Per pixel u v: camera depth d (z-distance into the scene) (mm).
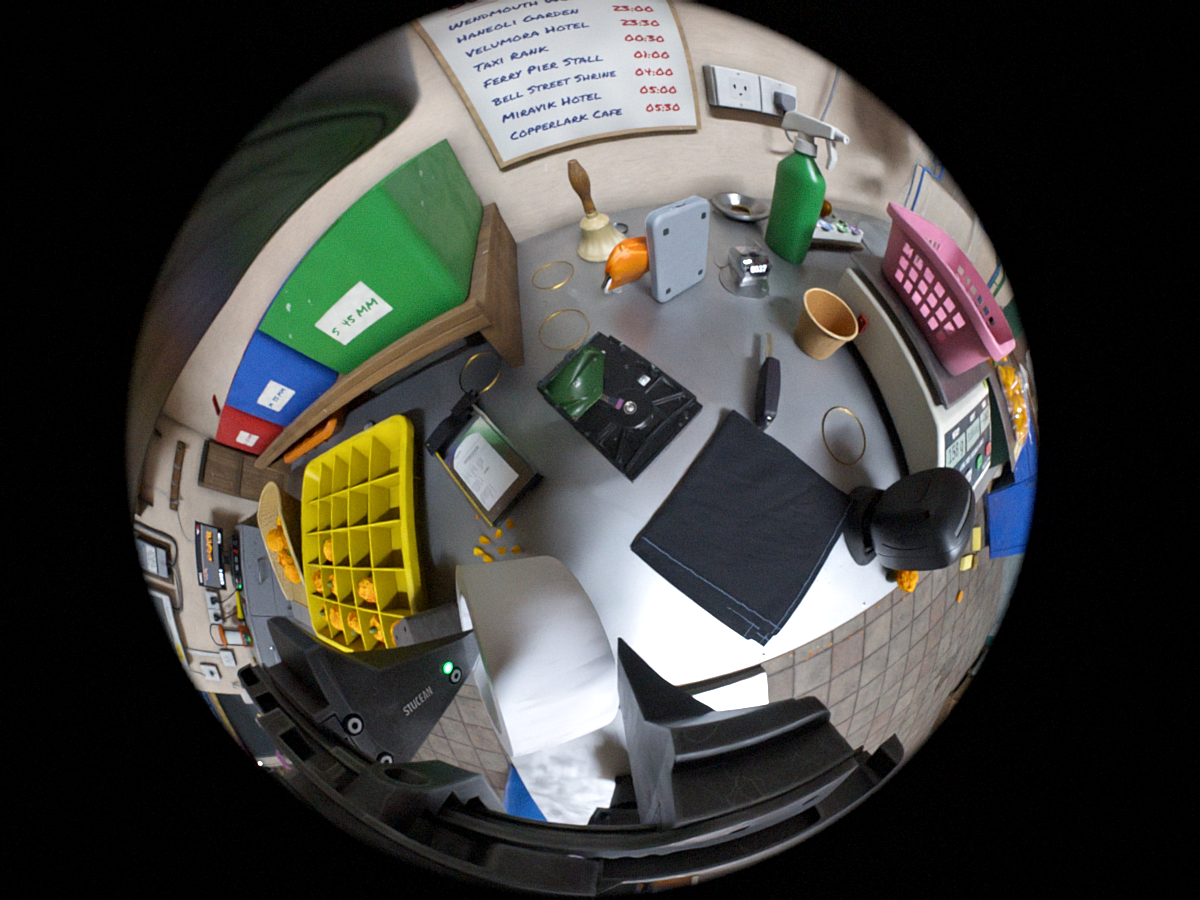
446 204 210
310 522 344
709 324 291
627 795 133
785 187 189
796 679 629
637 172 326
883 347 168
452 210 224
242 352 346
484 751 794
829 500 199
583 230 329
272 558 344
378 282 185
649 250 242
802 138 104
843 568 178
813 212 188
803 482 213
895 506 121
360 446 340
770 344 244
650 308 316
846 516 183
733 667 182
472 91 134
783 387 248
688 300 307
